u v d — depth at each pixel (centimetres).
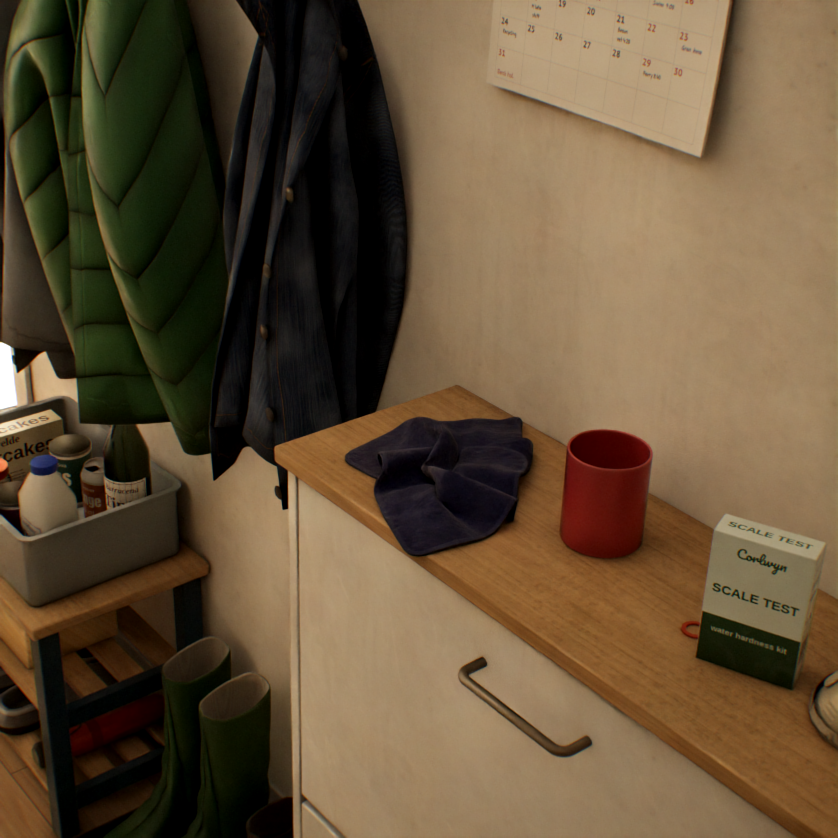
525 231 151.3
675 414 141.1
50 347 233.1
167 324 184.3
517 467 146.8
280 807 225.8
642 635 124.8
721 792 113.2
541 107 144.2
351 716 158.6
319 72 155.5
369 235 170.5
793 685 118.6
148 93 174.6
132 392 204.6
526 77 142.5
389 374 179.0
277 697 229.9
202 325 188.1
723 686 118.8
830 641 124.8
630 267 140.4
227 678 231.7
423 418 153.0
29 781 252.3
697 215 131.8
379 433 156.3
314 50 154.9
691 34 124.7
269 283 162.5
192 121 180.6
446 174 159.1
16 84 196.1
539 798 133.7
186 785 236.4
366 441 154.6
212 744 220.5
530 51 141.3
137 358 202.9
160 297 181.7
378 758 156.4
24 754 247.6
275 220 162.6
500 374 161.3
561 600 129.1
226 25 186.7
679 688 118.4
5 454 246.8
